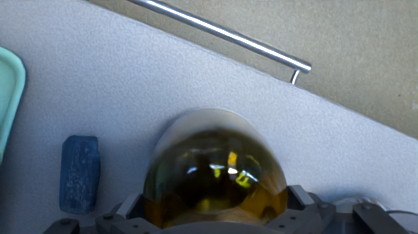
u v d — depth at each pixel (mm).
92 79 252
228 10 1131
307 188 268
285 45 1151
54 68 250
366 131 261
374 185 268
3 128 238
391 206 272
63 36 246
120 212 176
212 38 1145
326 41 1151
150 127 258
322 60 1161
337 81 1173
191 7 1128
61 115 256
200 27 448
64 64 250
